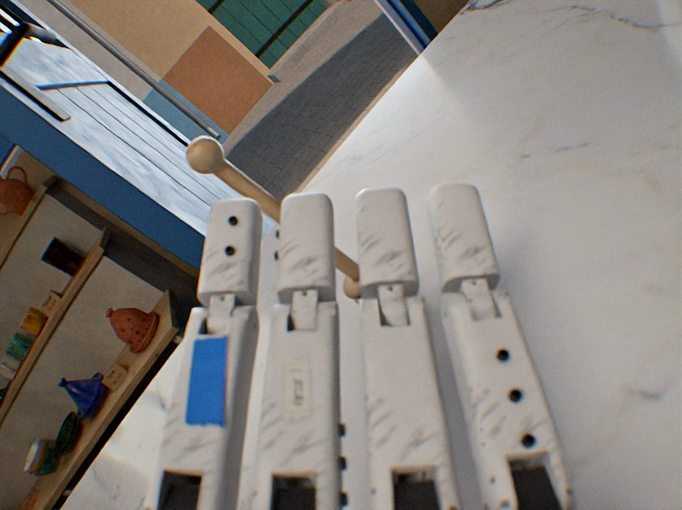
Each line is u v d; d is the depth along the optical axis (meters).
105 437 1.266
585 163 0.156
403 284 0.097
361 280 0.098
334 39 3.969
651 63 0.155
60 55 0.747
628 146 0.144
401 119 0.286
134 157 0.593
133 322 0.950
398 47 2.589
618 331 0.113
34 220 1.022
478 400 0.074
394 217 0.104
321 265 0.099
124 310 0.961
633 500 0.085
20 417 1.026
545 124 0.184
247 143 3.841
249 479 0.187
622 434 0.097
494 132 0.207
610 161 0.147
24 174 1.020
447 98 0.259
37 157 0.384
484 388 0.075
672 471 0.082
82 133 0.440
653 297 0.110
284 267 0.099
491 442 0.067
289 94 3.835
